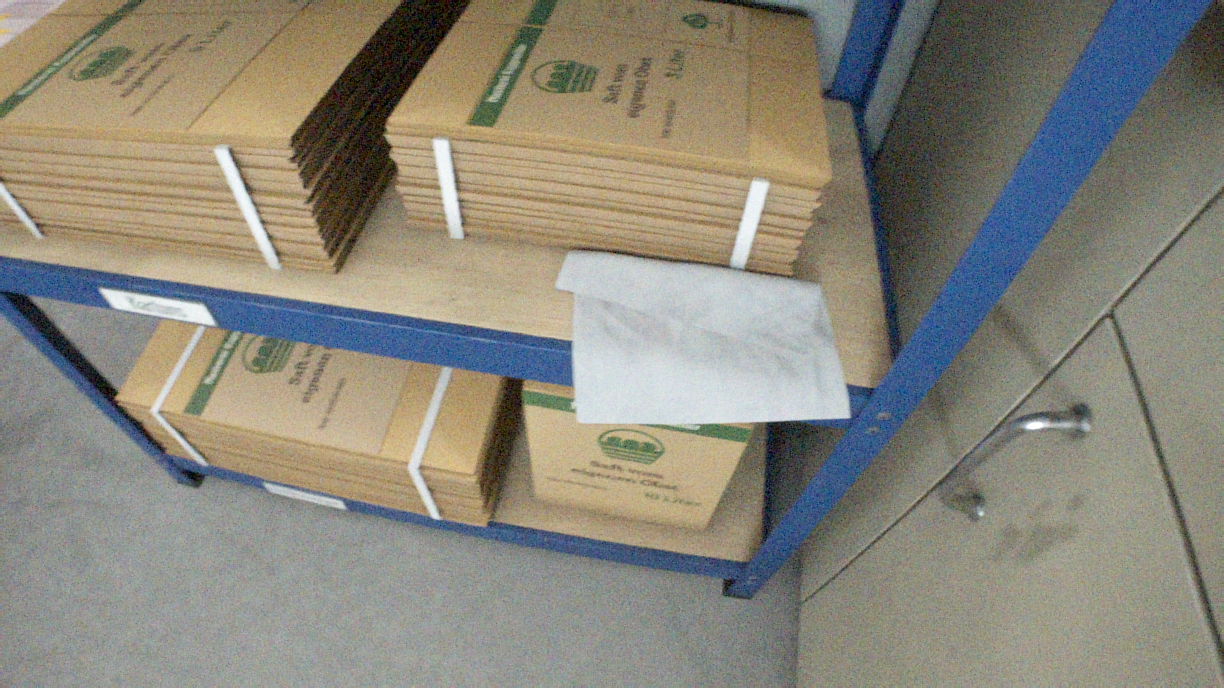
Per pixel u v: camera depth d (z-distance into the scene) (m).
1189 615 0.234
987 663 0.382
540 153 0.486
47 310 1.215
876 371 0.506
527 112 0.490
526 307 0.530
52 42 0.528
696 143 0.474
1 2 2.143
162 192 0.495
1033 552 0.360
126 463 1.023
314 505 1.004
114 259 0.552
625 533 0.878
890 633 0.544
